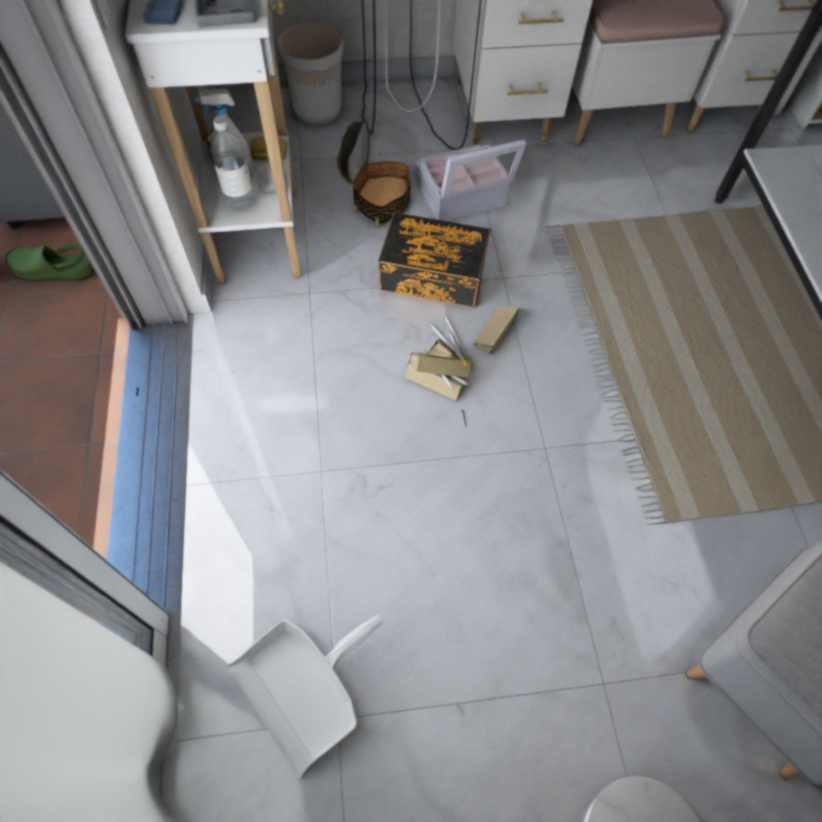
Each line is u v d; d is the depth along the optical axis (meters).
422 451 1.850
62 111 1.416
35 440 1.836
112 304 2.070
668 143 2.502
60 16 1.271
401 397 1.933
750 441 1.885
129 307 1.937
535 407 1.928
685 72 2.269
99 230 1.701
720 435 1.892
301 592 1.652
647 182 2.396
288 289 2.117
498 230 2.264
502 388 1.956
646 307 2.111
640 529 1.754
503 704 1.538
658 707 1.543
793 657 1.240
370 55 2.559
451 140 2.480
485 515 1.762
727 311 2.110
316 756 1.465
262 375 1.958
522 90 2.247
